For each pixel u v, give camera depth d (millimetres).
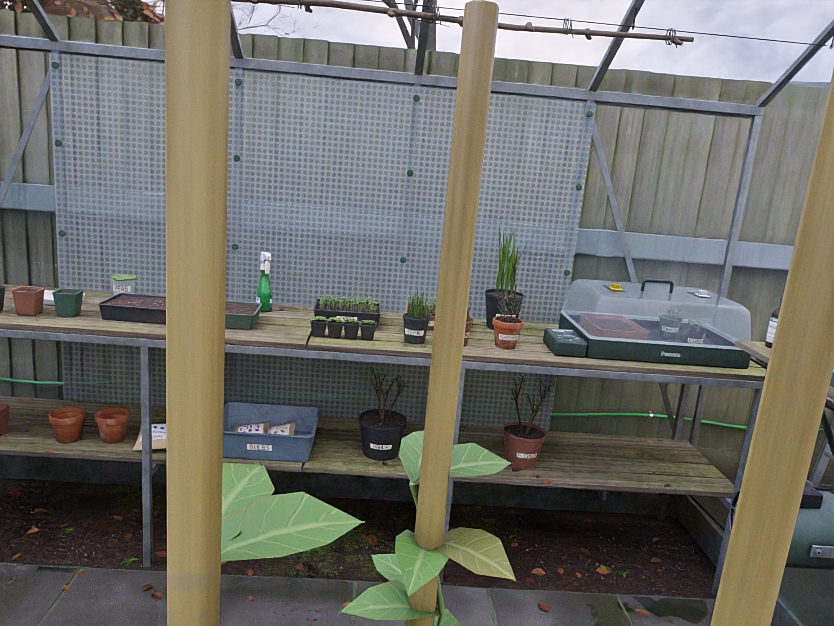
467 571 2258
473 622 2013
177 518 104
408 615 200
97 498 2510
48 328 1943
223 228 97
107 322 2028
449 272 179
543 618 2057
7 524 2299
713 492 2219
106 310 2041
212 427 102
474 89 168
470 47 166
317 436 2381
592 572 2314
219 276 98
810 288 98
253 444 2143
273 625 1928
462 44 168
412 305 2091
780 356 102
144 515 2093
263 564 2199
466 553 197
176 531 105
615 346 2079
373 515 2559
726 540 2193
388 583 210
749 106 2363
